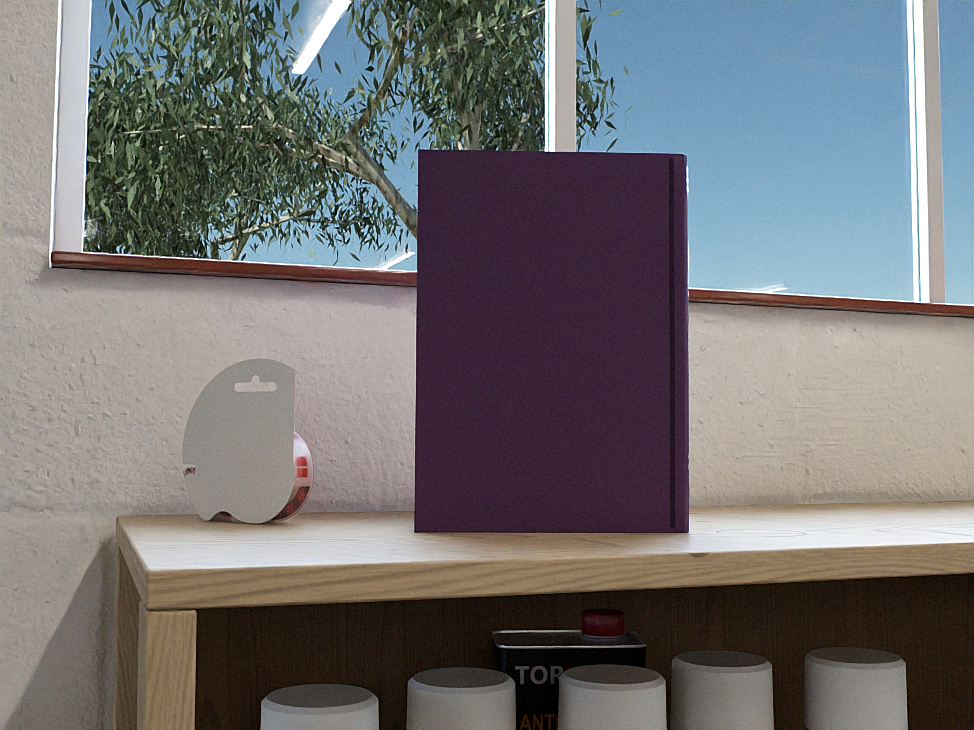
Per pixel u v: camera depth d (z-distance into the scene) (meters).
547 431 0.684
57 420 0.807
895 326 1.076
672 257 0.693
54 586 0.802
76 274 0.824
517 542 0.617
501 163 0.693
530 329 0.687
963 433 1.093
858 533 0.687
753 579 0.581
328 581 0.505
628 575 0.557
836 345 1.048
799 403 1.030
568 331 0.688
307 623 0.845
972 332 1.108
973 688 1.058
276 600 0.496
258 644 0.832
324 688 0.622
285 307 0.872
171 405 0.837
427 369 0.683
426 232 0.688
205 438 0.755
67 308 0.814
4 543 0.792
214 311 0.852
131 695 0.761
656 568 0.562
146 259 0.822
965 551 0.630
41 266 0.815
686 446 0.688
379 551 0.563
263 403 0.735
